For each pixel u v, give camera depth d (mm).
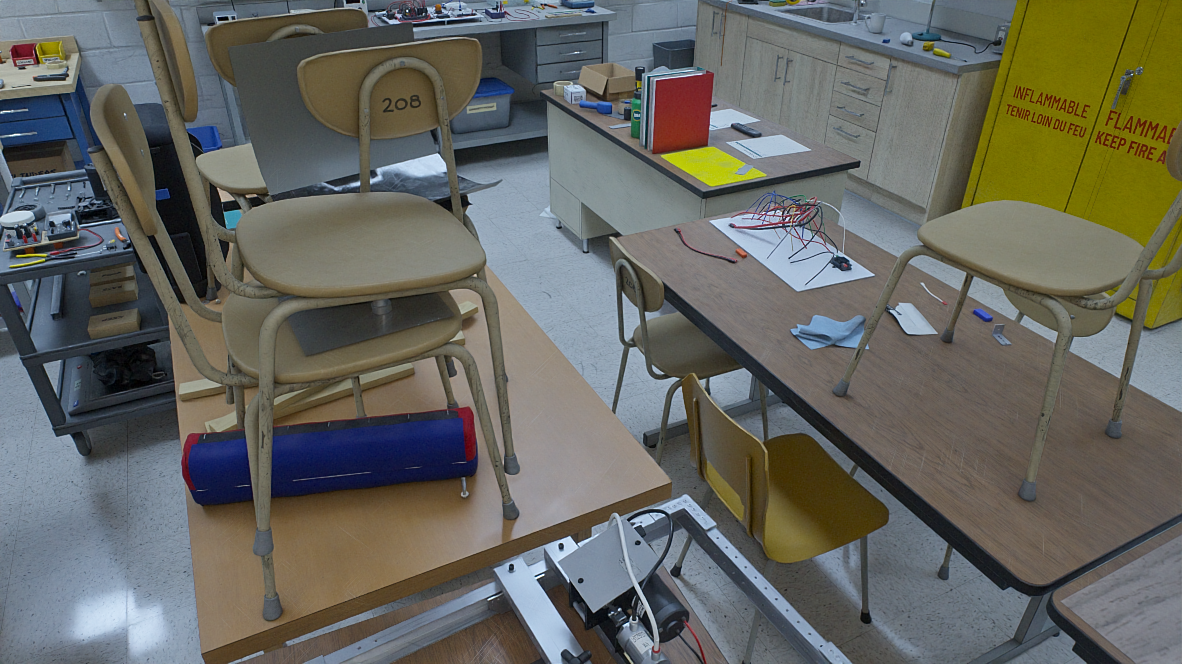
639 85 3759
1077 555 1414
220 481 1448
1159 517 1494
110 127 1007
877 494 2593
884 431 1708
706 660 1229
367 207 1377
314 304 1126
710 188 2872
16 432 2840
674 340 2608
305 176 1669
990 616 2186
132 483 2619
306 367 1161
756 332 2050
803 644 1246
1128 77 3255
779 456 2141
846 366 1919
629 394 3054
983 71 3900
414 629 1214
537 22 4781
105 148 918
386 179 1752
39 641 2103
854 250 2465
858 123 4532
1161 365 3243
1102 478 1585
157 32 926
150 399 2730
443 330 1252
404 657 1230
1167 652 1244
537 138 5669
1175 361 3269
